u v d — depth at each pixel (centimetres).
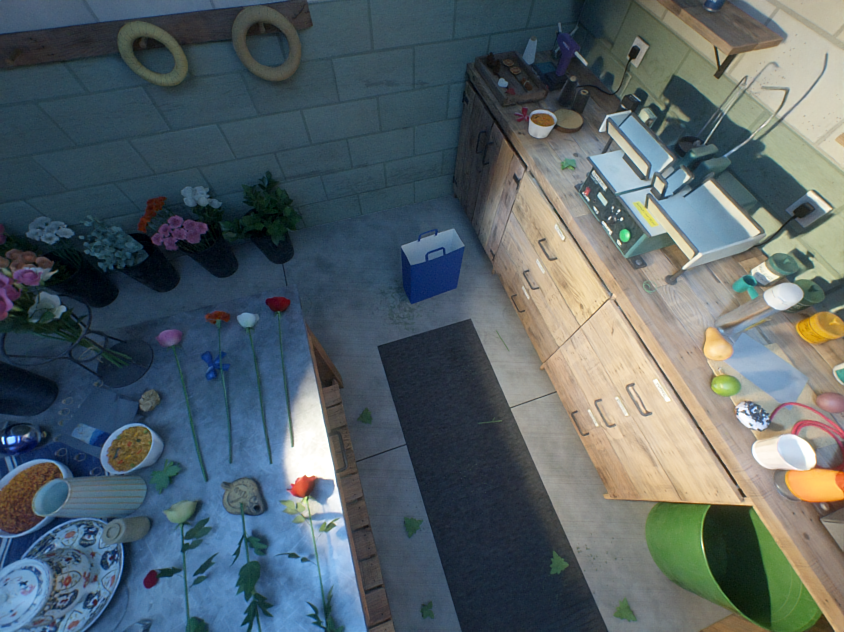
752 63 115.4
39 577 67.4
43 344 196.1
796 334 111.5
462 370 196.3
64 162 158.0
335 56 156.6
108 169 166.5
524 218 164.6
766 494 90.0
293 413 95.5
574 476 173.6
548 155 146.4
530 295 180.9
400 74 172.2
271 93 160.9
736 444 95.4
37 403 90.8
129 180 174.0
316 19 142.8
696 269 121.9
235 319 107.8
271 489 87.0
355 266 226.4
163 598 76.8
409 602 149.2
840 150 101.5
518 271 185.7
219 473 88.3
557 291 154.8
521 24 170.4
